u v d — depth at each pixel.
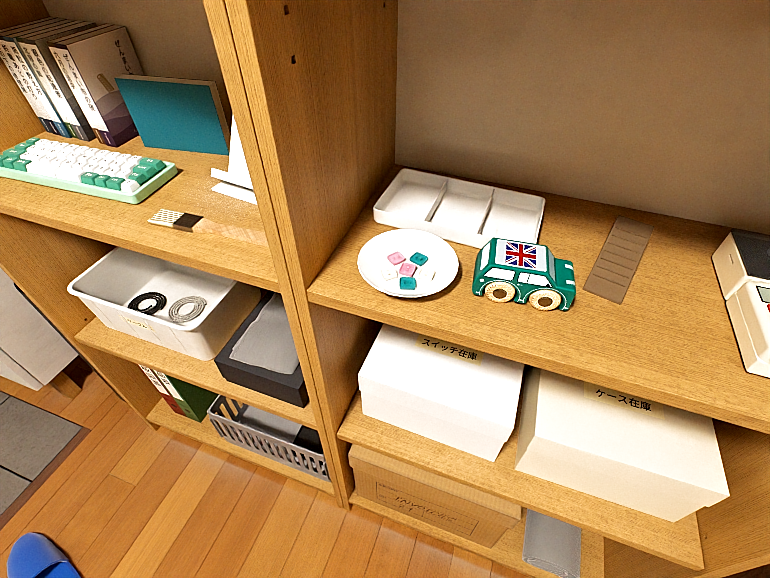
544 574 0.850
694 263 0.466
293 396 0.697
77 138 0.673
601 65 0.447
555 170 0.544
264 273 0.450
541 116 0.504
